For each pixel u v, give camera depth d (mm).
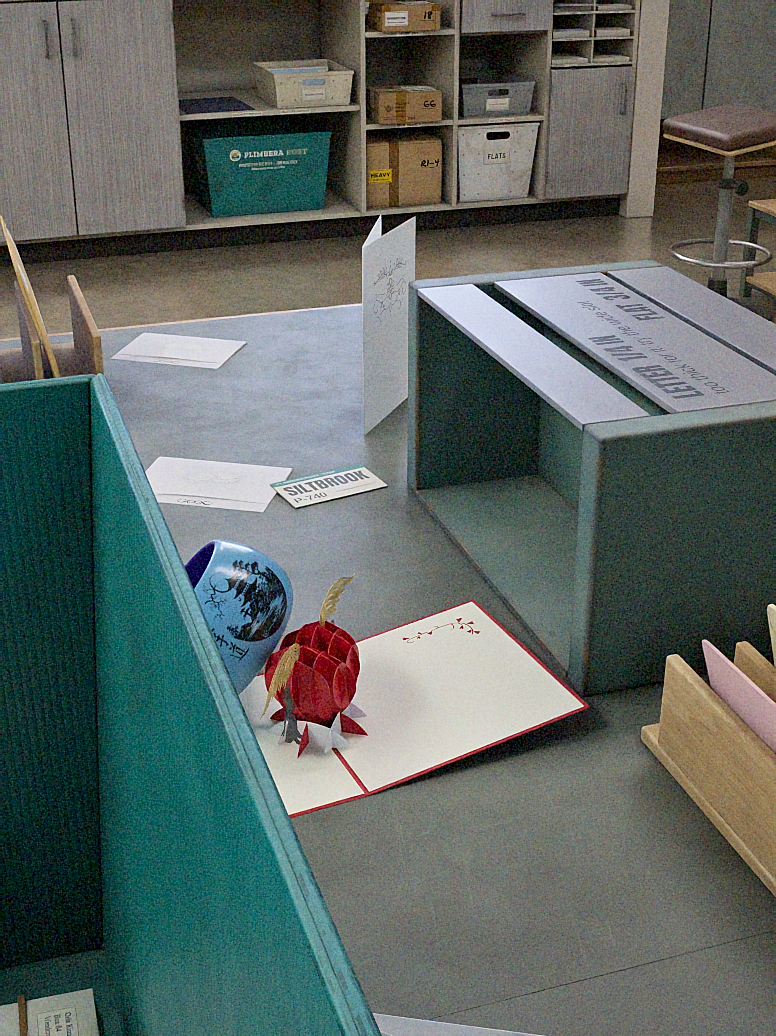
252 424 1306
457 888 719
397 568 1042
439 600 998
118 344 1521
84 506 591
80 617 608
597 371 1045
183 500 1151
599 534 831
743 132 3857
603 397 864
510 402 1150
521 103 5137
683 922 695
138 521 464
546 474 1166
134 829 526
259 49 5238
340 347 1510
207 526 1108
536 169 5275
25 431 572
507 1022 635
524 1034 399
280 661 780
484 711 847
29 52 4467
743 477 848
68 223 4738
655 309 1032
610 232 5221
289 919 290
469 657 899
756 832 719
